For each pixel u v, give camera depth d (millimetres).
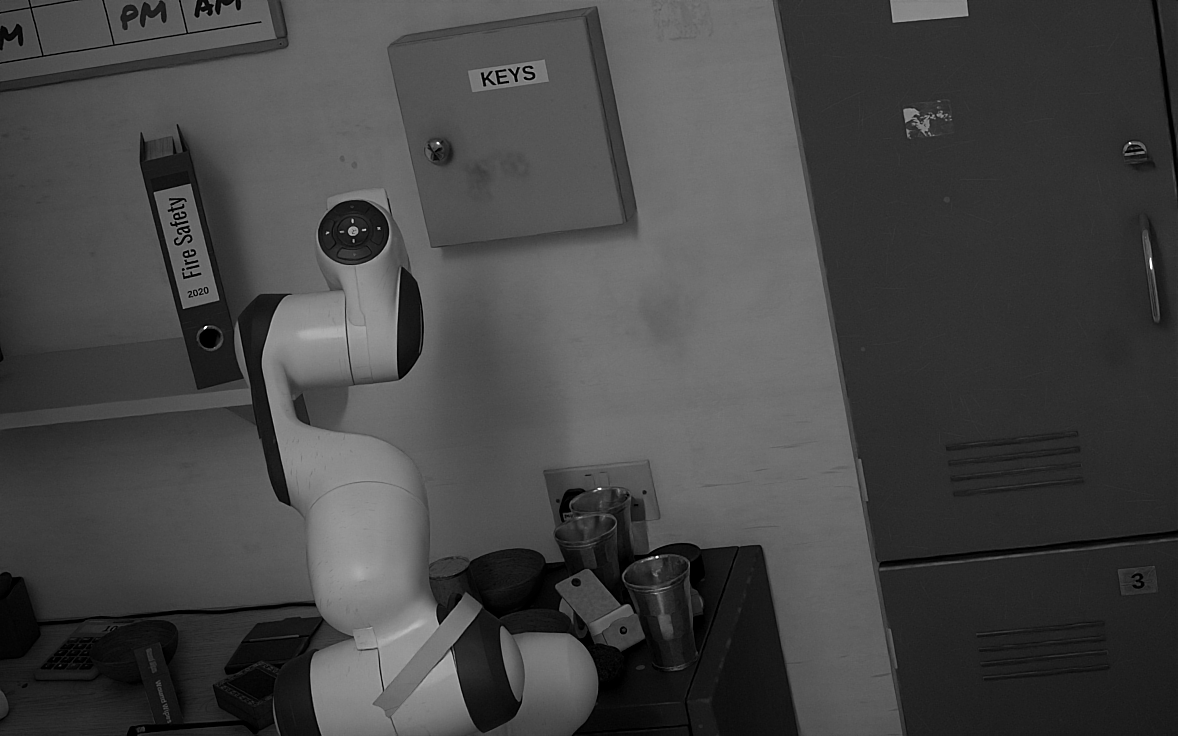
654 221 2563
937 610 2148
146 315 2695
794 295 2562
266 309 1920
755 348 2586
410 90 2488
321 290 2650
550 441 2658
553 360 2629
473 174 2504
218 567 2777
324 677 1660
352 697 1647
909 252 2054
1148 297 2031
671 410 2623
